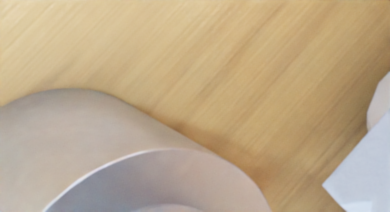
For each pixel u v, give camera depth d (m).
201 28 0.098
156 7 0.095
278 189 0.112
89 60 0.092
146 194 0.074
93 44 0.092
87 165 0.072
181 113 0.100
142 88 0.096
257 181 0.109
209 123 0.103
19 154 0.078
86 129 0.078
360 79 0.114
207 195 0.078
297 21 0.106
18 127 0.082
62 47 0.090
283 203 0.113
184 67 0.099
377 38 0.114
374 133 0.057
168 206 0.075
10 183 0.075
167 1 0.095
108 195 0.072
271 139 0.109
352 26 0.111
